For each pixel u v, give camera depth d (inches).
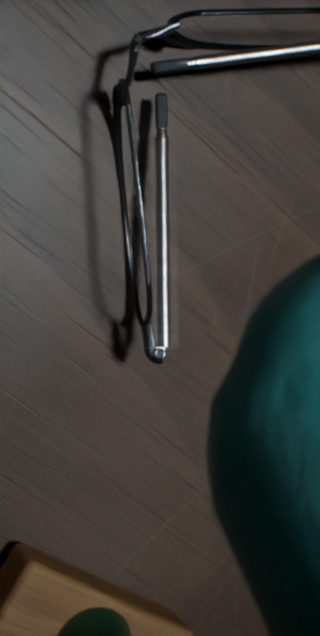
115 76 9.03
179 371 9.71
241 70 9.47
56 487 9.42
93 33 8.90
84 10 8.84
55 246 9.07
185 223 9.50
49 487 9.39
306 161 9.87
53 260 9.08
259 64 9.53
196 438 9.88
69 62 8.86
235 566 10.27
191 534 10.02
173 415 9.75
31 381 9.17
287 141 9.76
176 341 9.65
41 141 8.88
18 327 9.05
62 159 8.97
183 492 9.92
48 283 9.09
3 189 8.82
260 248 9.83
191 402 9.80
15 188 8.85
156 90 9.19
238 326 9.87
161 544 9.92
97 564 9.69
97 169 9.10
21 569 8.78
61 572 8.91
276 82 9.62
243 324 9.88
